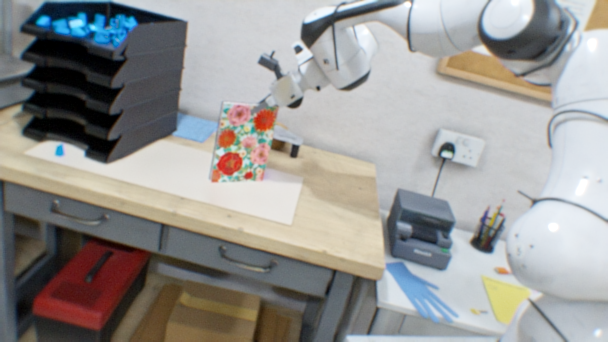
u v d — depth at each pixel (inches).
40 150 43.15
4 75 47.93
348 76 37.02
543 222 20.77
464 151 58.48
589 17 51.81
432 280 50.07
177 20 49.72
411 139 60.24
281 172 51.34
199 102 61.89
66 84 44.18
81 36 41.68
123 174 42.66
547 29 23.16
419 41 31.33
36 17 42.28
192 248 43.03
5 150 41.90
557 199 21.43
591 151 21.70
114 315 55.46
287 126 61.65
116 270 57.96
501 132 58.47
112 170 42.87
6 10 53.44
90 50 39.73
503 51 24.62
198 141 54.08
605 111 21.74
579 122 22.39
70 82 44.97
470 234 62.69
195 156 49.96
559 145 23.26
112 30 43.85
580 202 20.88
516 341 24.33
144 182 42.21
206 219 39.22
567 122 22.97
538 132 57.89
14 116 48.95
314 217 43.91
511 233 22.15
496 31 24.38
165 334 58.00
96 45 39.74
